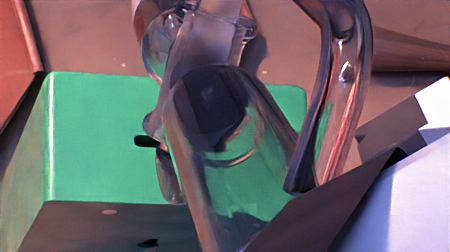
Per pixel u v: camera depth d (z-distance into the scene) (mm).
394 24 788
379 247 100
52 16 722
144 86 449
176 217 453
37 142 450
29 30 690
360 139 161
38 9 721
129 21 735
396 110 161
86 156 433
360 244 103
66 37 720
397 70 763
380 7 789
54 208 434
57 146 431
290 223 106
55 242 481
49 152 430
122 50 727
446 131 144
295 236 97
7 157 685
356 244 104
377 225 105
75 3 729
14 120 694
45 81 441
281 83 750
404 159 117
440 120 147
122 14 736
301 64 758
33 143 461
